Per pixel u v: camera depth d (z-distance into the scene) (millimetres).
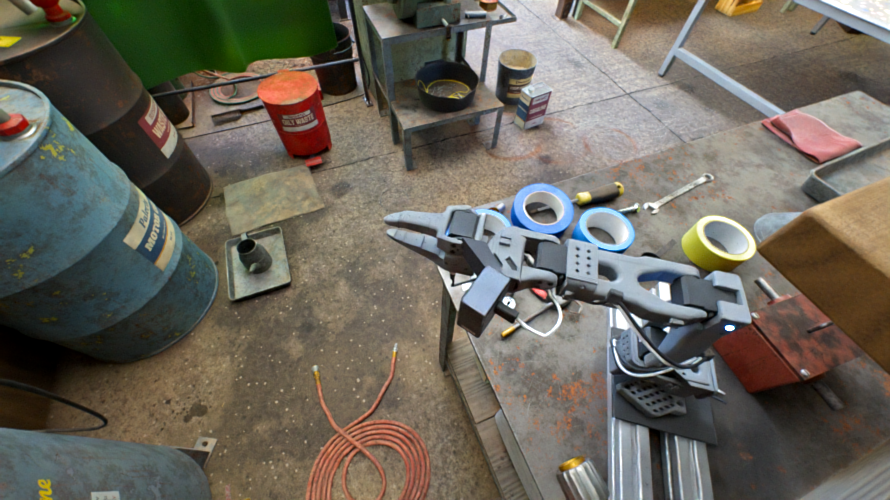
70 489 635
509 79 2285
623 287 316
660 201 758
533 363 562
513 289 330
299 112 1821
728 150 865
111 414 1308
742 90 2226
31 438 663
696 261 670
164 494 841
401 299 1598
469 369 1216
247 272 1657
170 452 1004
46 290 998
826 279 123
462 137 2243
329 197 1933
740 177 812
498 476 1044
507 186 2010
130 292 1191
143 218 1203
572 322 603
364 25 2030
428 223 326
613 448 483
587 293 316
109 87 1322
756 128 917
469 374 1207
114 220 1080
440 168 2080
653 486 473
